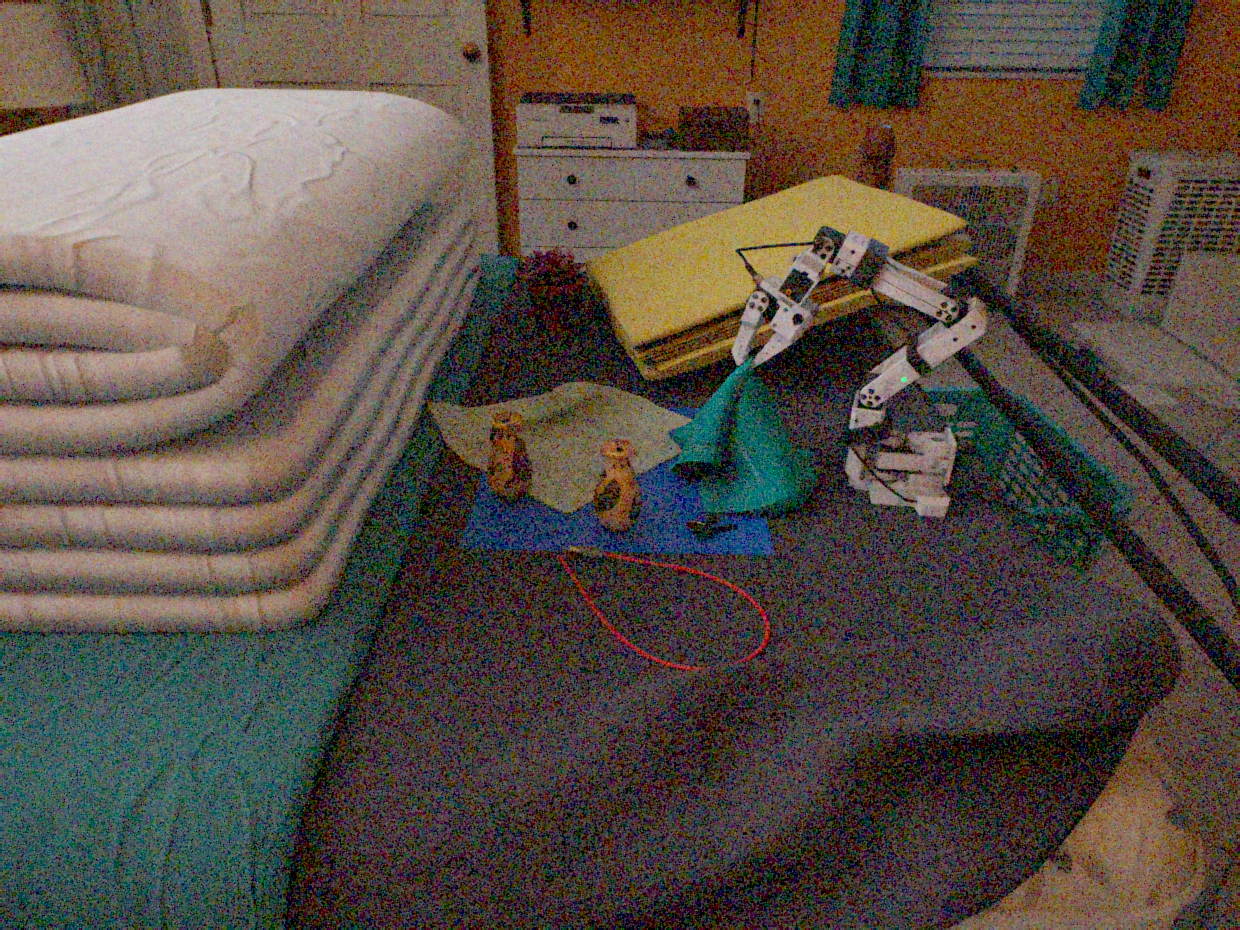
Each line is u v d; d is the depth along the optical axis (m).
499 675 0.734
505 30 3.394
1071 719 0.609
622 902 0.587
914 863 0.575
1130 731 0.681
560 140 3.172
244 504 0.699
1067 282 3.823
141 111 1.116
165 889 0.572
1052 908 0.617
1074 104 3.489
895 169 3.619
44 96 1.927
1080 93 3.441
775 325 0.931
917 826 0.586
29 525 0.694
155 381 0.629
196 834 0.582
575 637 0.777
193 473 0.669
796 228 1.368
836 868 0.590
